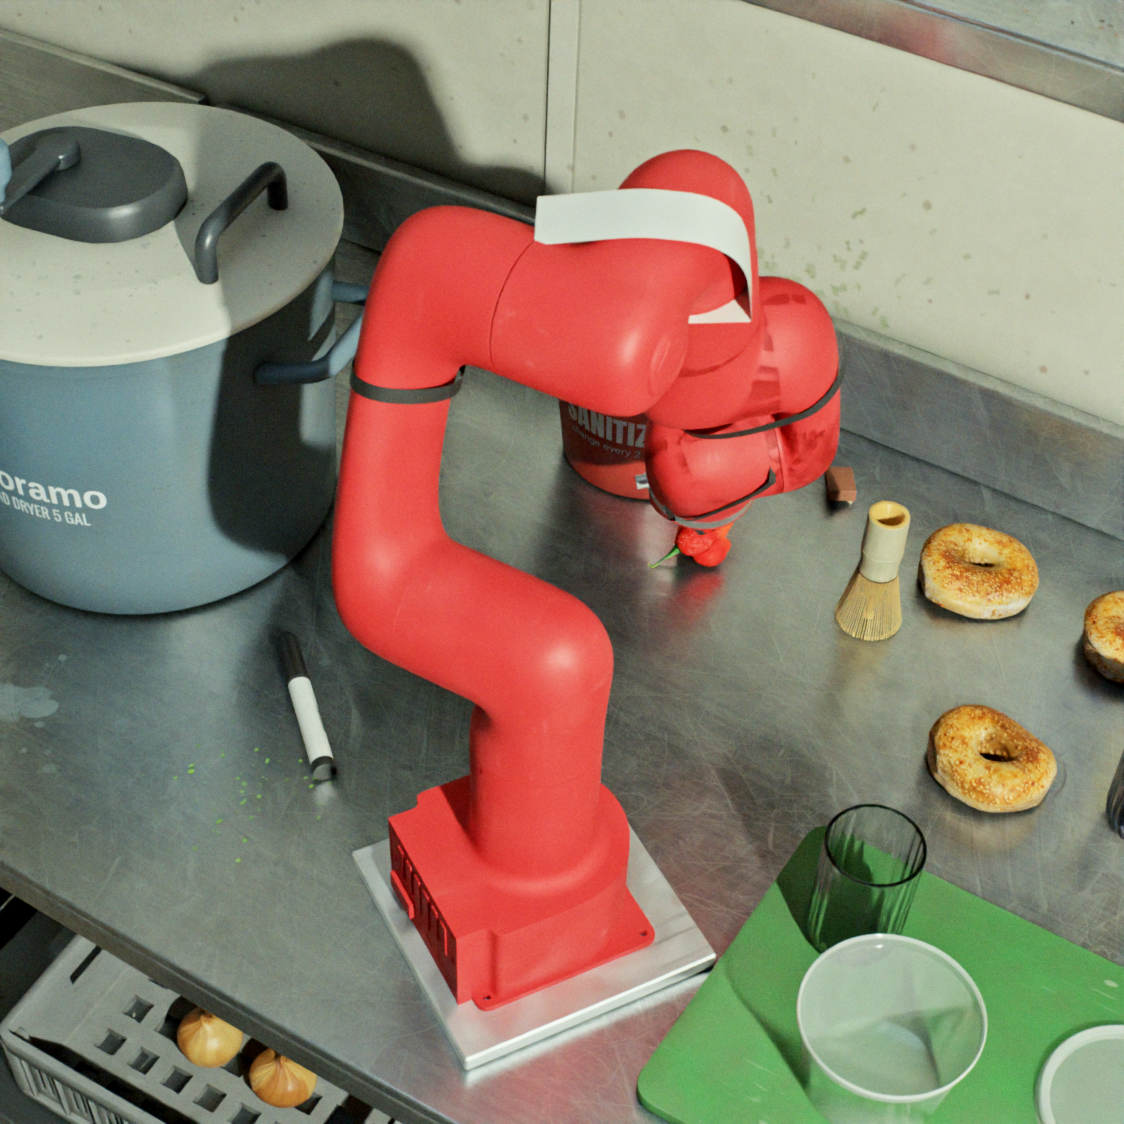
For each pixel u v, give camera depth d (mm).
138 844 1269
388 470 1022
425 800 1193
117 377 1243
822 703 1383
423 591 1042
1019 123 1362
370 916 1234
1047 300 1446
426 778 1320
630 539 1503
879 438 1592
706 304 997
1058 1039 1165
